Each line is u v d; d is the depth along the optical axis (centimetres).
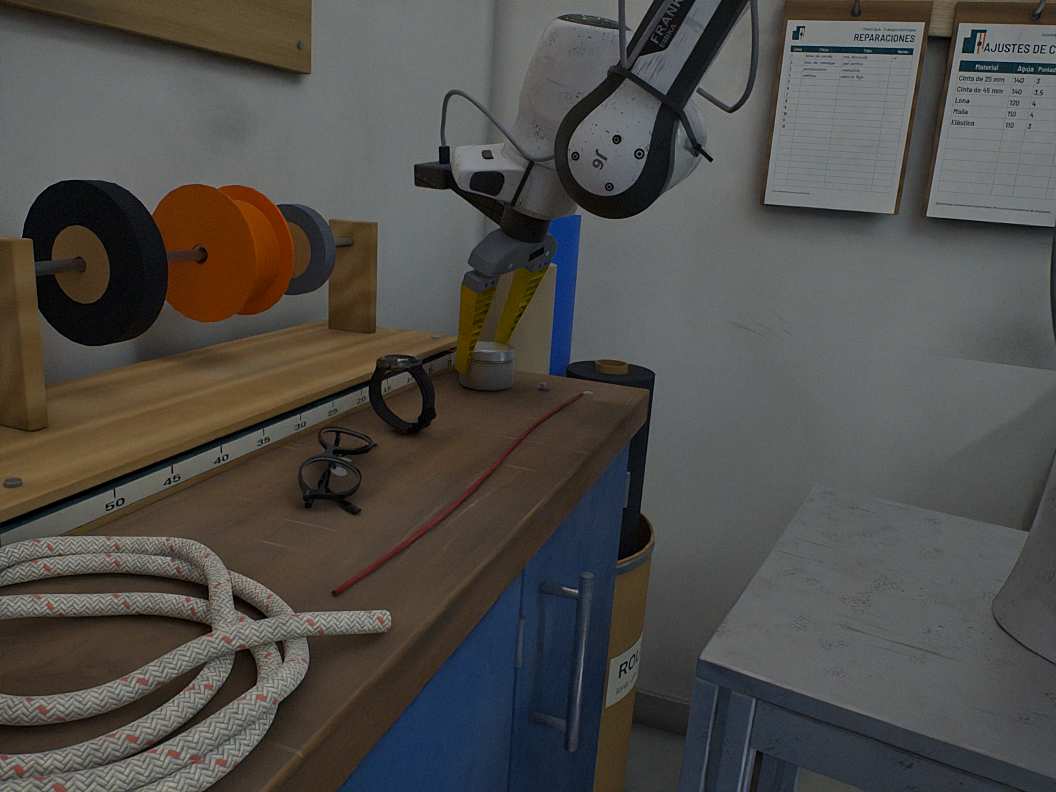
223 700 34.6
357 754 36.4
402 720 43.9
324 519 53.5
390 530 52.6
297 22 93.6
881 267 136.3
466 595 46.8
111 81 72.8
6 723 31.2
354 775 39.3
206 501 55.0
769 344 145.5
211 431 58.5
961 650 53.4
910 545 69.9
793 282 141.8
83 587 42.8
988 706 47.4
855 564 65.5
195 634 39.3
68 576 43.8
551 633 72.7
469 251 154.6
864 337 139.7
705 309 148.1
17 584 42.5
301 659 35.2
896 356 138.6
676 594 162.6
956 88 124.0
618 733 133.3
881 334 138.7
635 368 128.0
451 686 50.3
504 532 53.0
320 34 100.9
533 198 75.9
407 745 45.1
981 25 121.1
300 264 84.3
